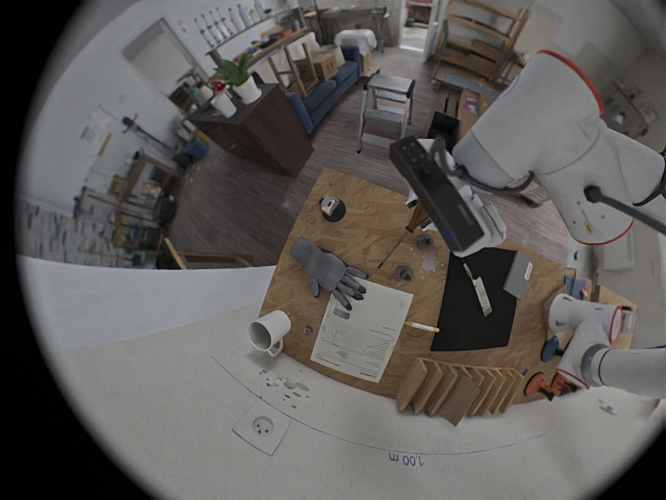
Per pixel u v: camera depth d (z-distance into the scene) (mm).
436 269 369
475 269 360
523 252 368
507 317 311
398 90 881
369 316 339
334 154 1462
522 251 369
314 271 354
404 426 173
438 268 370
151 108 762
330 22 2076
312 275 351
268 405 137
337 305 348
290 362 282
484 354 287
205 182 1452
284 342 312
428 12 2674
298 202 1325
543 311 299
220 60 661
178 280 262
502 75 1881
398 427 169
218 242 1219
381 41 2166
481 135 115
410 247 387
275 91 738
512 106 81
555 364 223
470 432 139
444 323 323
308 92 1153
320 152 1476
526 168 102
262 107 717
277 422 109
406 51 2283
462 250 110
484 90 1519
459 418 162
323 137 1535
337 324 333
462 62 1991
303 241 384
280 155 1072
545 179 93
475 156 126
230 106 610
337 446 103
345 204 423
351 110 1655
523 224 1222
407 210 415
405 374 286
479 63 1844
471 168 134
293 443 84
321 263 360
